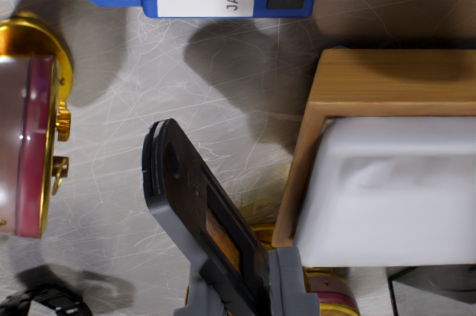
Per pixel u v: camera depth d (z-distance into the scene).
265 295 0.286
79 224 0.370
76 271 0.411
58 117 0.254
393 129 0.251
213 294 0.260
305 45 0.275
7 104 0.226
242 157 0.332
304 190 0.289
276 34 0.269
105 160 0.326
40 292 0.417
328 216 0.313
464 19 0.270
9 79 0.231
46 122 0.227
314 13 0.262
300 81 0.292
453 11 0.266
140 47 0.270
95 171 0.333
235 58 0.278
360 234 0.314
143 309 0.459
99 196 0.350
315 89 0.251
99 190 0.346
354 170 0.305
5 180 0.226
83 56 0.272
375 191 0.316
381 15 0.265
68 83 0.279
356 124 0.251
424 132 0.251
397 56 0.271
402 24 0.270
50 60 0.242
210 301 0.257
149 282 0.428
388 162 0.296
